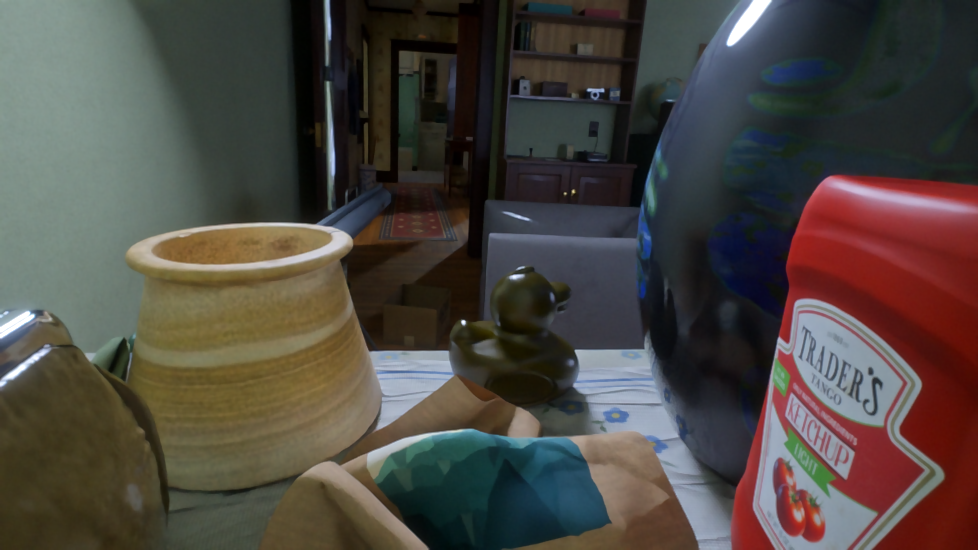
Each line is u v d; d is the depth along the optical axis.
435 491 0.199
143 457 0.168
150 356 0.246
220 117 1.709
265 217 2.270
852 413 0.126
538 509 0.180
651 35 3.714
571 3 3.560
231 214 1.830
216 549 0.211
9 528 0.113
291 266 0.242
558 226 2.033
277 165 2.466
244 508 0.233
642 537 0.190
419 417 0.237
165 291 0.241
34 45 0.857
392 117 8.028
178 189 1.404
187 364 0.239
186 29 1.439
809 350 0.145
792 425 0.150
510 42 3.373
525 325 0.315
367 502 0.176
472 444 0.191
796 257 0.152
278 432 0.247
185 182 1.447
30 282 0.856
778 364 0.163
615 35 3.654
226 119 1.766
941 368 0.104
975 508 0.102
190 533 0.218
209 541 0.214
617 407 0.334
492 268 1.497
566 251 1.477
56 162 0.915
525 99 3.654
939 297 0.102
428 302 2.664
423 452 0.201
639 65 3.763
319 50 2.618
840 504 0.128
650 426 0.314
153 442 0.185
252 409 0.242
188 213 1.470
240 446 0.241
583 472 0.196
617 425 0.313
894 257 0.113
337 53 3.206
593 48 3.661
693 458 0.285
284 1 2.555
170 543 0.212
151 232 1.259
